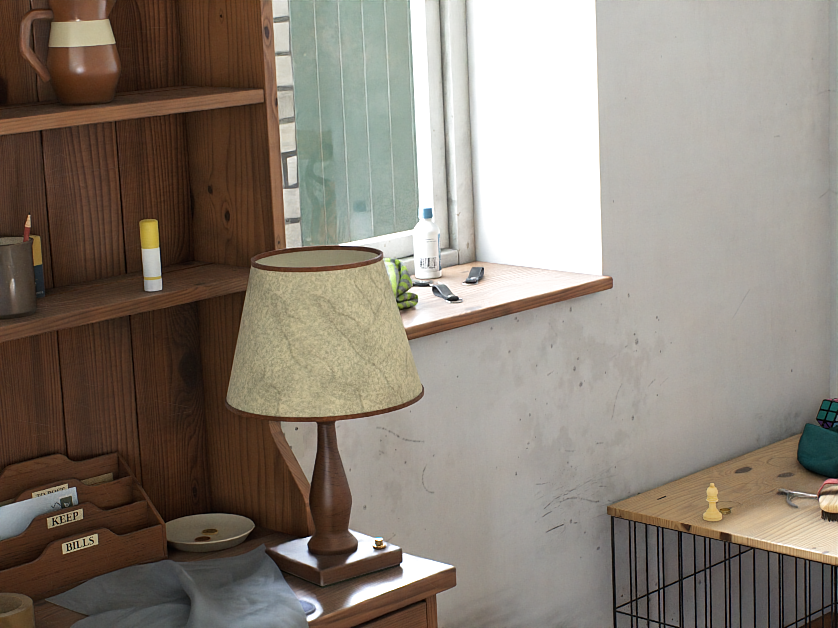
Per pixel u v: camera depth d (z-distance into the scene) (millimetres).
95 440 2826
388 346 2602
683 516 3648
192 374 2944
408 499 3368
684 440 3933
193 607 2493
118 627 2514
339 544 2697
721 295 3972
